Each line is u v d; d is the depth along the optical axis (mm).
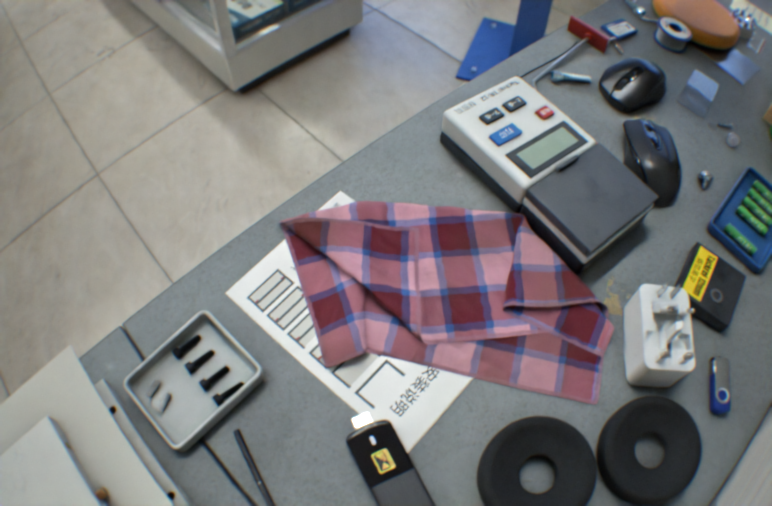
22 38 2053
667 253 518
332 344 457
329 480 409
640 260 513
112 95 1807
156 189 1591
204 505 393
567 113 607
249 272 497
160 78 1844
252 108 1758
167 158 1652
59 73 1892
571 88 629
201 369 446
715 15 705
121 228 1521
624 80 602
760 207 549
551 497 390
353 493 405
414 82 1828
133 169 1630
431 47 1928
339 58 1886
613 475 391
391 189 545
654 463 416
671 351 422
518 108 542
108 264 1460
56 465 354
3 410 385
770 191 559
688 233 531
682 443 406
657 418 418
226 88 1809
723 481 404
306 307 481
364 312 473
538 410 440
